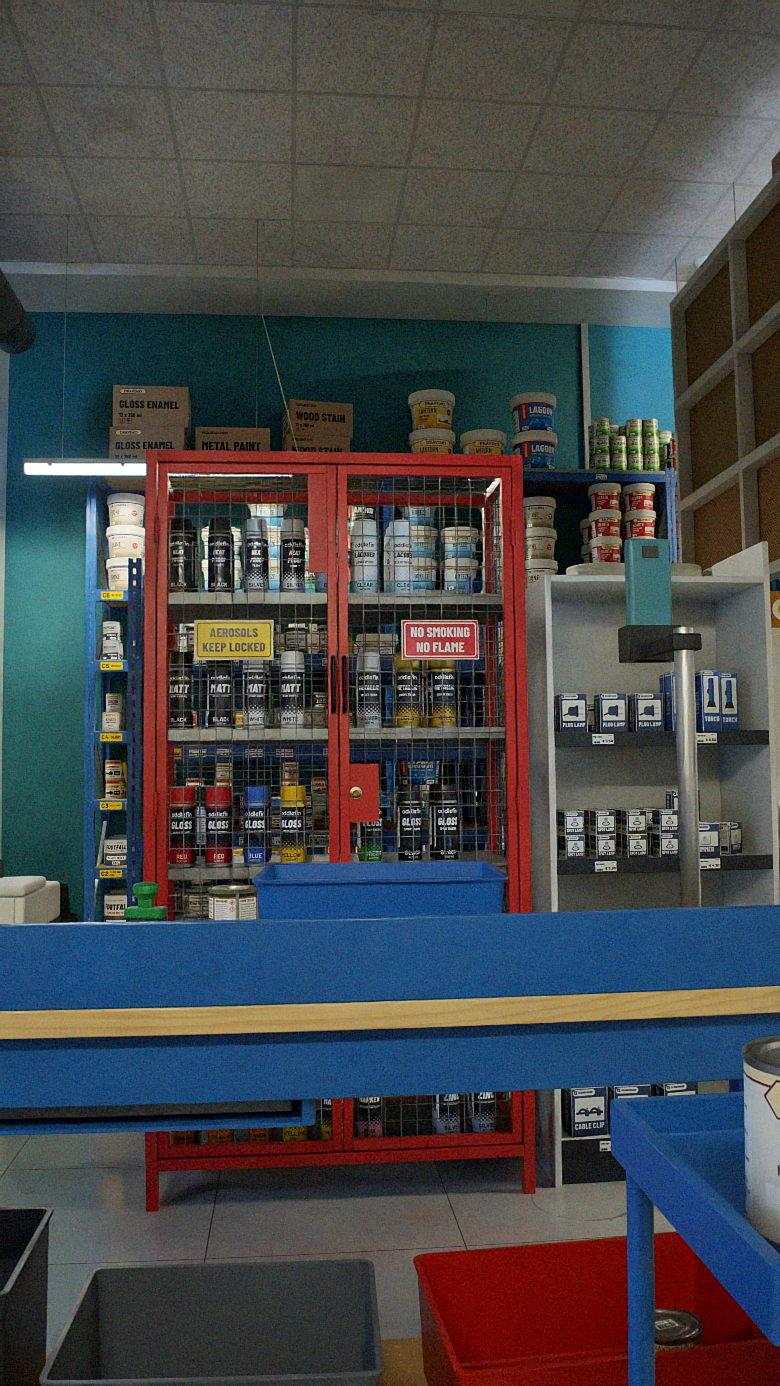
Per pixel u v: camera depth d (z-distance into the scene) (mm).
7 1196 2735
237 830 4493
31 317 7085
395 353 7301
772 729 2912
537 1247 1570
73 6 4295
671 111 5077
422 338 7327
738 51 4626
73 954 1119
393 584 2897
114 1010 1119
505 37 4543
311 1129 2882
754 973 1186
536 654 2980
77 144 5294
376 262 6644
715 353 6119
